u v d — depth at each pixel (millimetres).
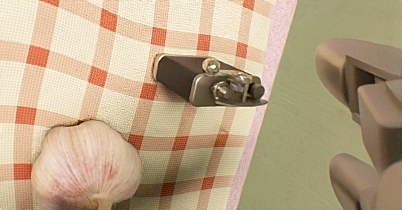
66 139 159
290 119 285
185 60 187
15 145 176
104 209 149
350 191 133
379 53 108
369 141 93
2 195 181
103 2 175
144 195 220
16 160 179
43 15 165
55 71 175
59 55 173
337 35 258
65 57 175
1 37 160
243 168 252
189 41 202
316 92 267
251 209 311
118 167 159
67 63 176
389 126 79
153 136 210
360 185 131
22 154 179
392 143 80
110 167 158
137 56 191
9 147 175
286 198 280
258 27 221
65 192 152
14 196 183
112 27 181
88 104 187
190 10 197
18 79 168
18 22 161
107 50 183
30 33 165
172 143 218
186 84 166
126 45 187
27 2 161
